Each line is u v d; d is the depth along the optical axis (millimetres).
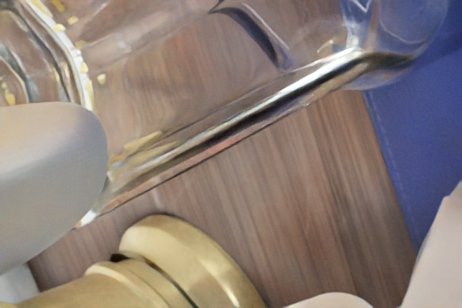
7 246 174
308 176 409
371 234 397
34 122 180
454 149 334
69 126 183
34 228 178
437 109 331
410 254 385
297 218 429
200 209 486
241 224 465
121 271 487
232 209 465
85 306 469
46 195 177
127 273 485
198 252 484
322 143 392
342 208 403
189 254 484
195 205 488
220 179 460
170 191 500
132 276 483
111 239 577
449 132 332
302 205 422
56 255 650
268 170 428
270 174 429
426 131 340
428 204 356
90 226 590
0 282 685
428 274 98
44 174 176
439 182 347
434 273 99
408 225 370
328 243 421
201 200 481
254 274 478
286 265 453
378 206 385
